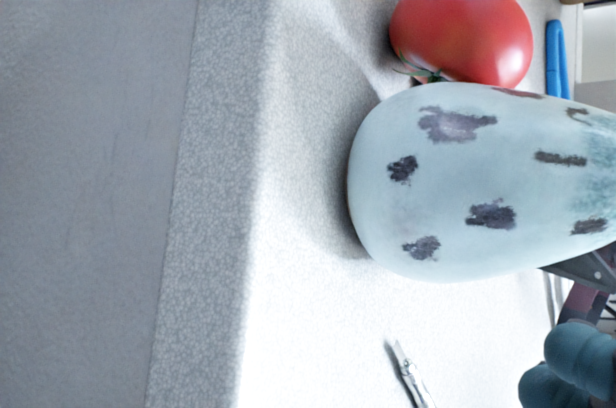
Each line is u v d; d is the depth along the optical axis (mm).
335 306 281
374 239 273
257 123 248
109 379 645
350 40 296
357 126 299
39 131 763
